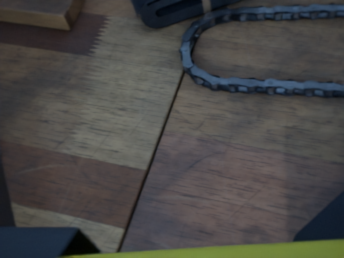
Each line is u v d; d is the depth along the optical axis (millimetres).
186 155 381
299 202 350
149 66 428
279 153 371
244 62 415
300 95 392
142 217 362
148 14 428
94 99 419
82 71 436
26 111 423
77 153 396
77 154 395
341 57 404
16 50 459
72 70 438
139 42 442
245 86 394
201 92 407
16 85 439
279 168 365
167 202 365
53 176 389
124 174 381
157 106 407
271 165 367
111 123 405
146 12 426
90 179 383
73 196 378
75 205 374
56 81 434
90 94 422
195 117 396
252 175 365
